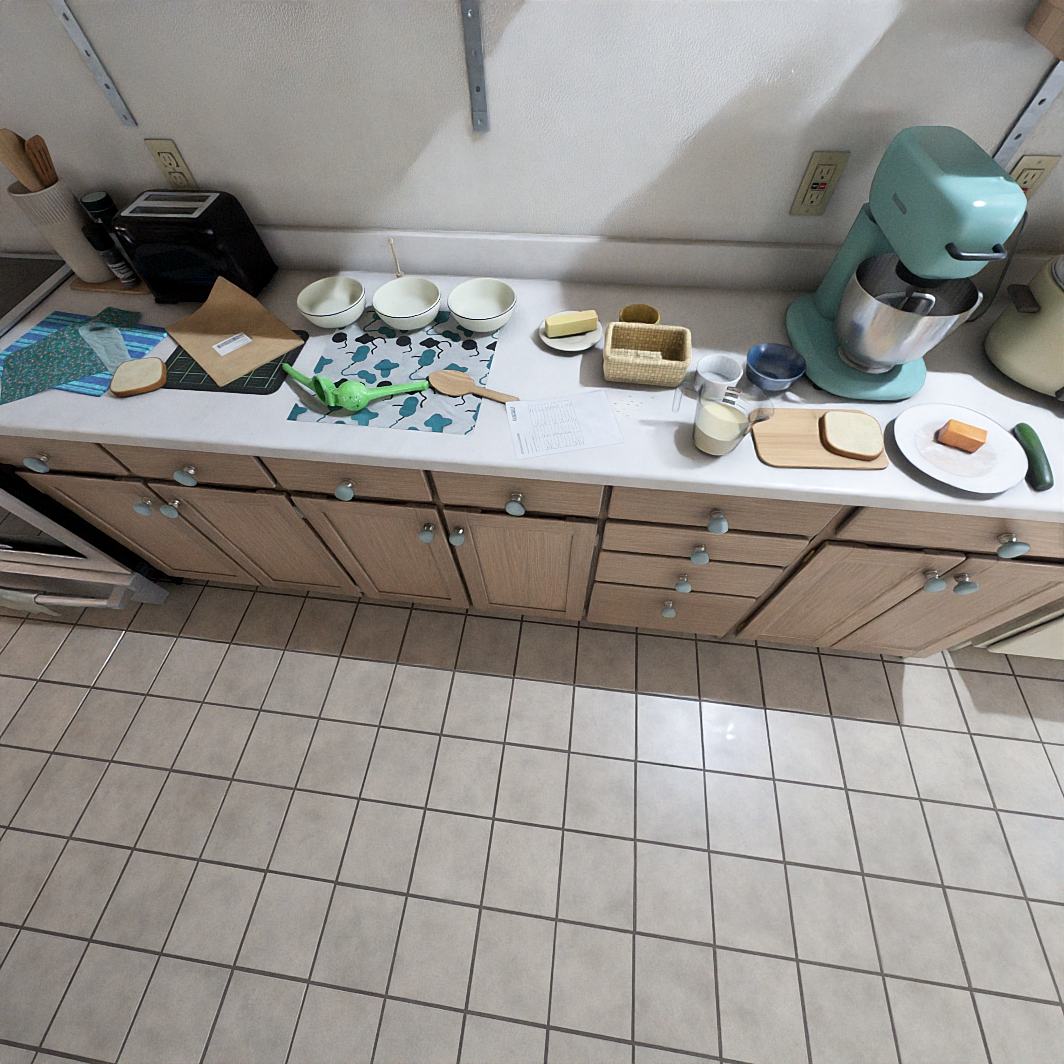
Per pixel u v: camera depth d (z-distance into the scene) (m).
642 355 1.044
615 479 0.893
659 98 0.913
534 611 1.544
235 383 1.039
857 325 0.872
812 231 1.071
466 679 1.591
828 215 1.041
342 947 1.233
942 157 0.763
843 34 0.813
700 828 1.349
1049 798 1.363
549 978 1.190
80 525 1.400
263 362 1.068
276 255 1.258
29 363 1.090
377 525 1.213
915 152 0.788
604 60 0.878
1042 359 0.903
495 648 1.645
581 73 0.897
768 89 0.883
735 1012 1.148
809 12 0.797
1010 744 1.440
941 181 0.731
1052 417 0.922
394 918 1.261
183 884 1.314
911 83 0.853
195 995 1.192
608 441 0.921
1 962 1.237
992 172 0.731
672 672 1.584
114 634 1.712
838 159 0.953
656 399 0.980
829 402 0.961
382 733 1.508
